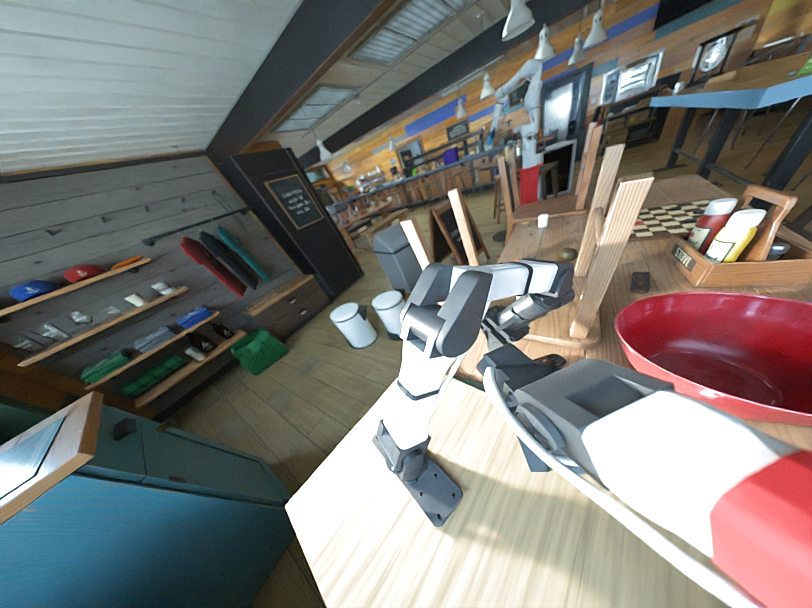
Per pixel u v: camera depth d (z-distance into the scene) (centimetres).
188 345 200.6
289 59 248.9
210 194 203.0
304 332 248.4
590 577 26.0
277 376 195.2
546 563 27.8
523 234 121.9
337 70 347.6
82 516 49.2
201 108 312.7
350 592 30.9
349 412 139.1
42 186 137.8
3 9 139.0
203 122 347.9
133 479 55.7
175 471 66.2
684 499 8.6
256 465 109.5
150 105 269.3
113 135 296.8
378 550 33.5
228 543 73.8
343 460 46.6
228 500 72.6
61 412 68.1
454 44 408.4
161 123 312.1
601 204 58.3
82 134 274.4
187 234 193.1
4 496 43.6
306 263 268.2
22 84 188.2
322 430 134.4
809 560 6.2
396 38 317.1
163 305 185.3
